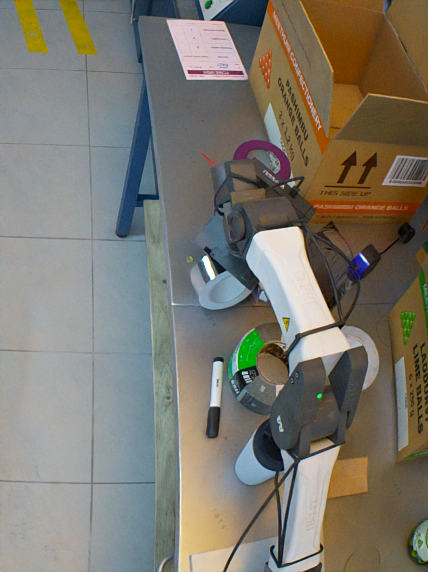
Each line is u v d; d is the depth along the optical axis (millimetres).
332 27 1291
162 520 1487
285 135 1224
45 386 1928
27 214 2280
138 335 2013
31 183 2356
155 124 1355
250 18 1586
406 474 891
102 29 2837
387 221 1193
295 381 653
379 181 1093
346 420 666
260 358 1052
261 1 1537
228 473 941
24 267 2162
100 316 2055
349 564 811
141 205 2081
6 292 2111
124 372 1945
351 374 639
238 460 926
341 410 658
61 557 1628
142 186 2339
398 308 1034
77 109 2557
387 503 866
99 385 1924
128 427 1845
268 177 936
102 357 1976
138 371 1945
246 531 653
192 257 1167
